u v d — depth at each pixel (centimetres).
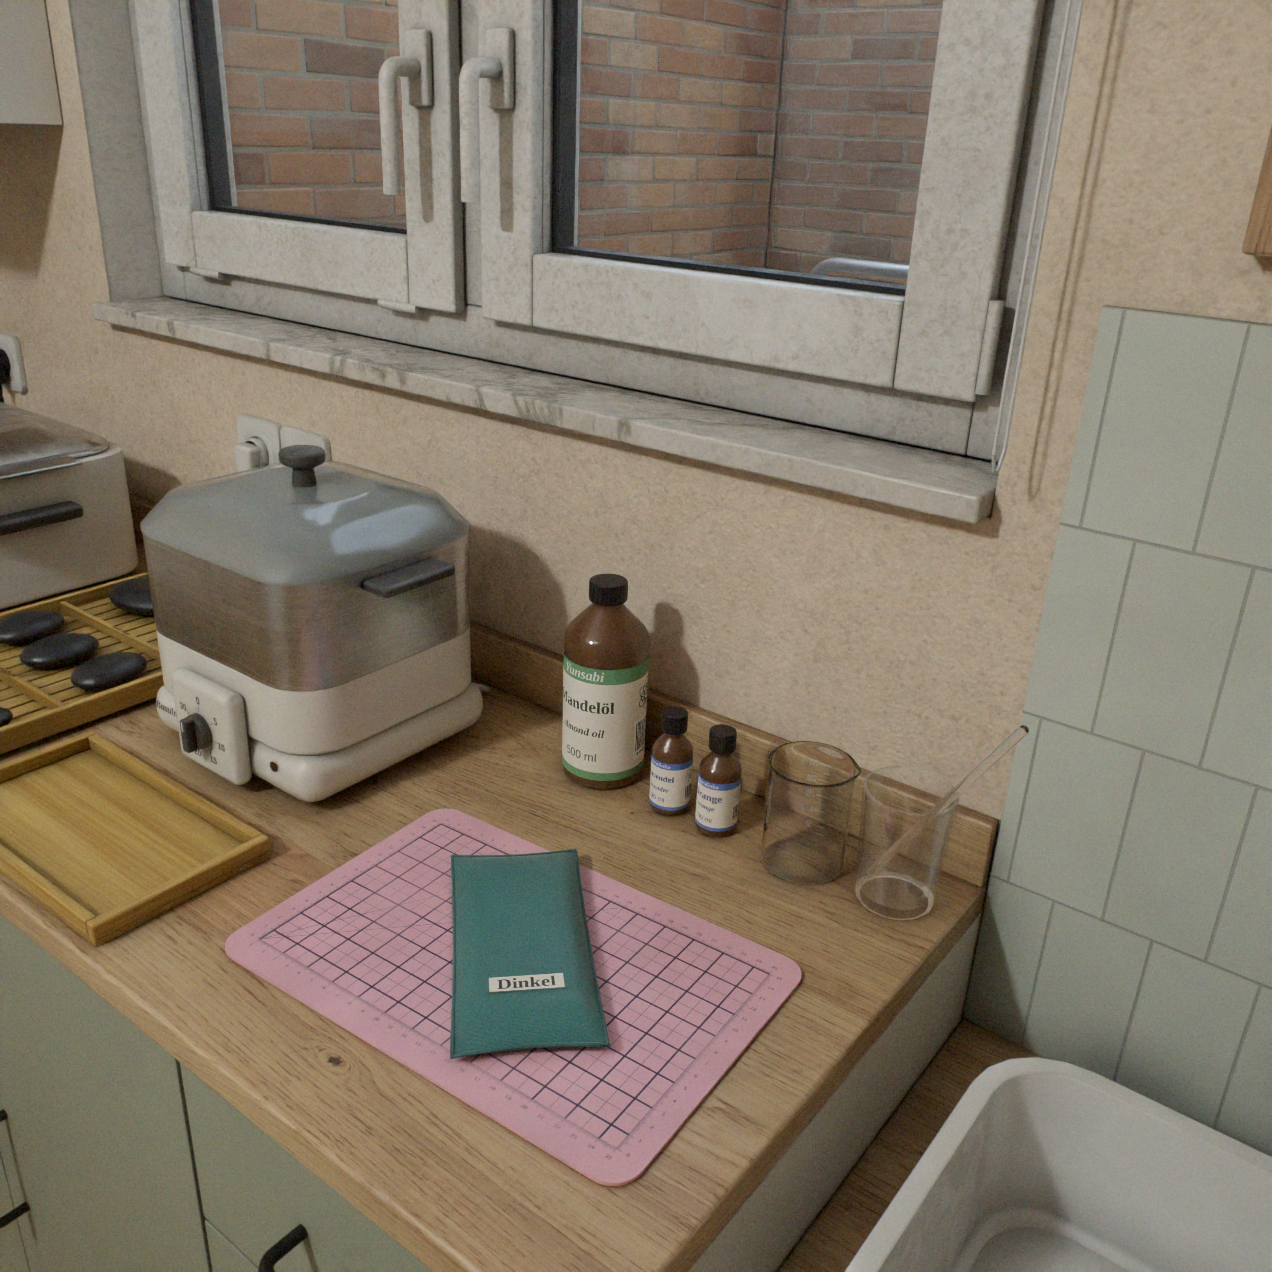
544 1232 62.8
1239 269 70.7
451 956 82.7
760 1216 71.3
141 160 148.1
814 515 94.4
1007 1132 76.7
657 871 93.7
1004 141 82.0
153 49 137.5
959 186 84.9
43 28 139.1
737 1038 76.3
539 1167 66.7
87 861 90.9
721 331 101.0
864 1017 79.1
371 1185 65.1
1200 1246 72.7
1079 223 75.5
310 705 95.5
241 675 97.5
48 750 103.6
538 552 115.3
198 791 102.0
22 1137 112.8
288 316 140.2
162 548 99.2
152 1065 85.9
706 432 96.9
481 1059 73.7
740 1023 77.6
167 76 137.4
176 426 149.0
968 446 92.5
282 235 133.3
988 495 83.7
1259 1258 70.6
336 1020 76.4
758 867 94.8
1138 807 84.0
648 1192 65.4
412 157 117.2
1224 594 76.0
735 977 81.8
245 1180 81.6
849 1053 76.7
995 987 96.3
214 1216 87.4
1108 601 80.8
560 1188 65.4
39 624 125.1
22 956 96.6
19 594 135.6
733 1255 69.3
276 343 126.8
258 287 142.1
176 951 82.5
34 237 156.5
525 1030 74.4
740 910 89.5
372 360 119.8
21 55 138.0
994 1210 78.4
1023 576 85.0
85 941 83.1
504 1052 74.3
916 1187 67.0
